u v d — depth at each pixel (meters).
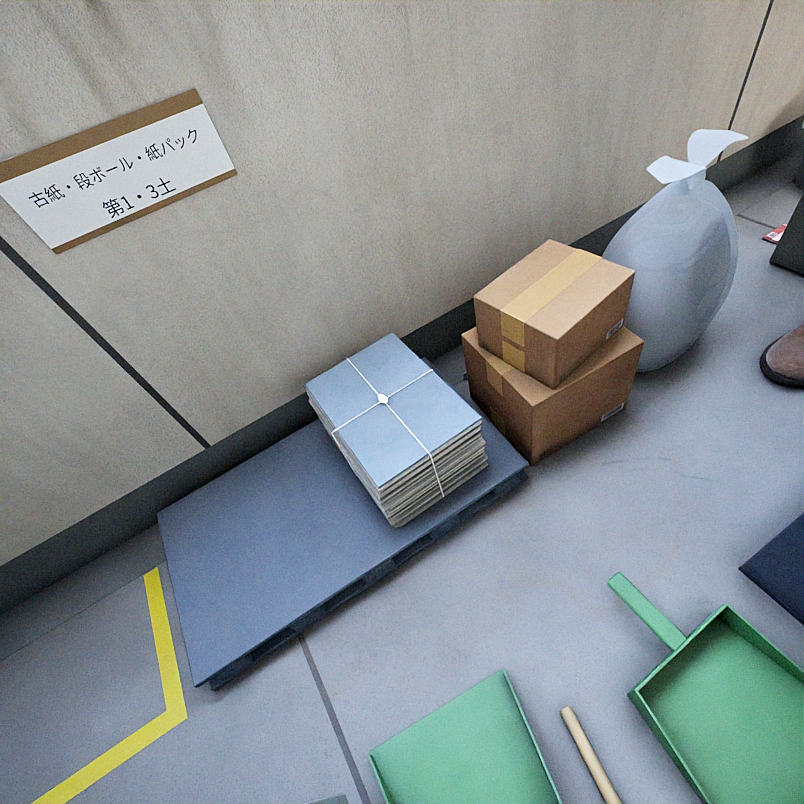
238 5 0.523
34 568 0.867
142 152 0.559
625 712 0.620
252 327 0.797
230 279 0.722
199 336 0.754
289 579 0.766
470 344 0.846
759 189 1.304
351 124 0.671
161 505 0.939
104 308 0.649
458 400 0.751
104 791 0.676
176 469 0.902
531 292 0.723
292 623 0.726
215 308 0.739
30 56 0.463
